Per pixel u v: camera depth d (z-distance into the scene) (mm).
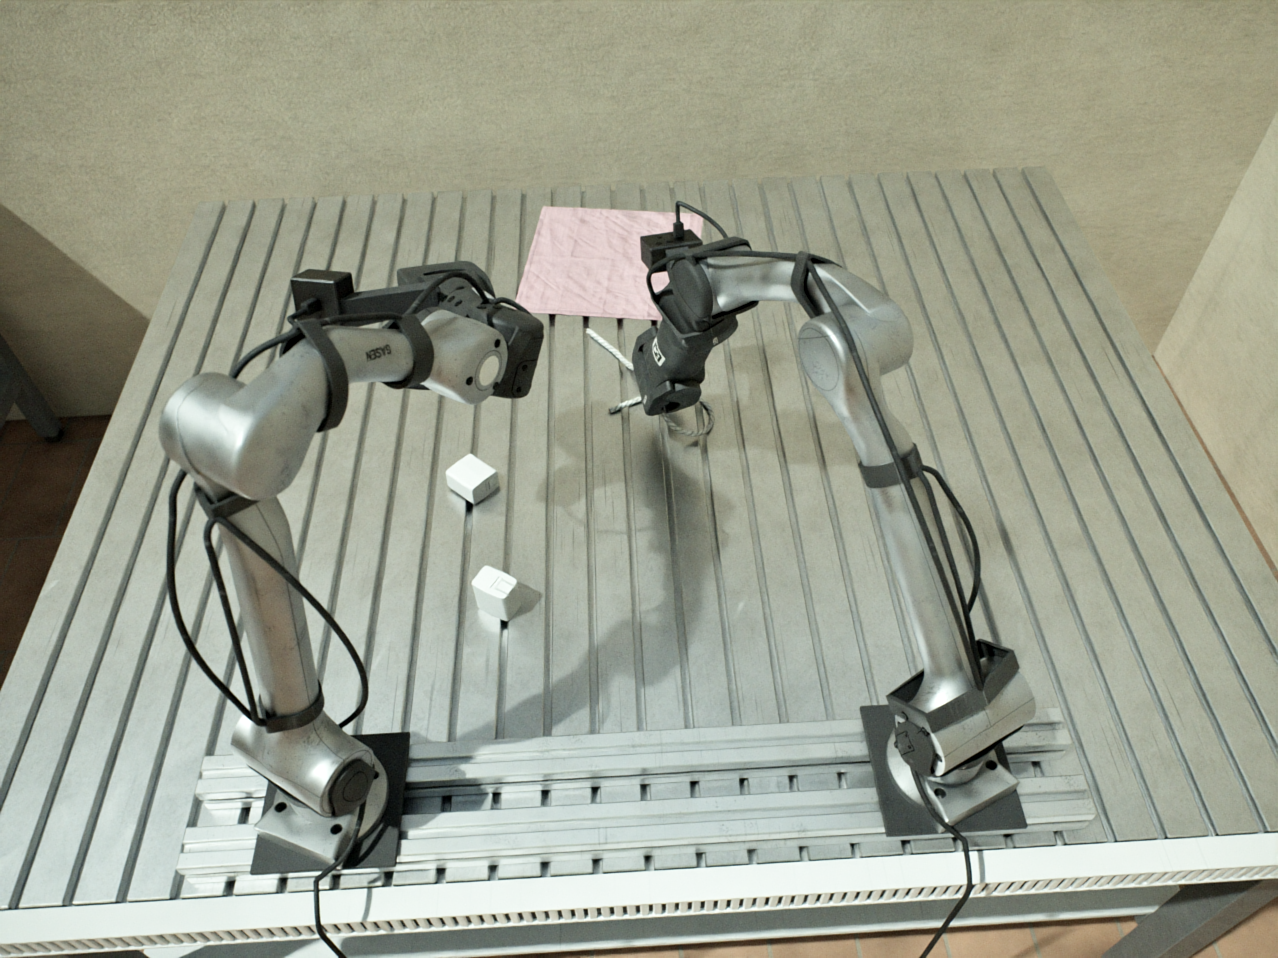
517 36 1727
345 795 847
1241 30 1810
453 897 942
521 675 1090
